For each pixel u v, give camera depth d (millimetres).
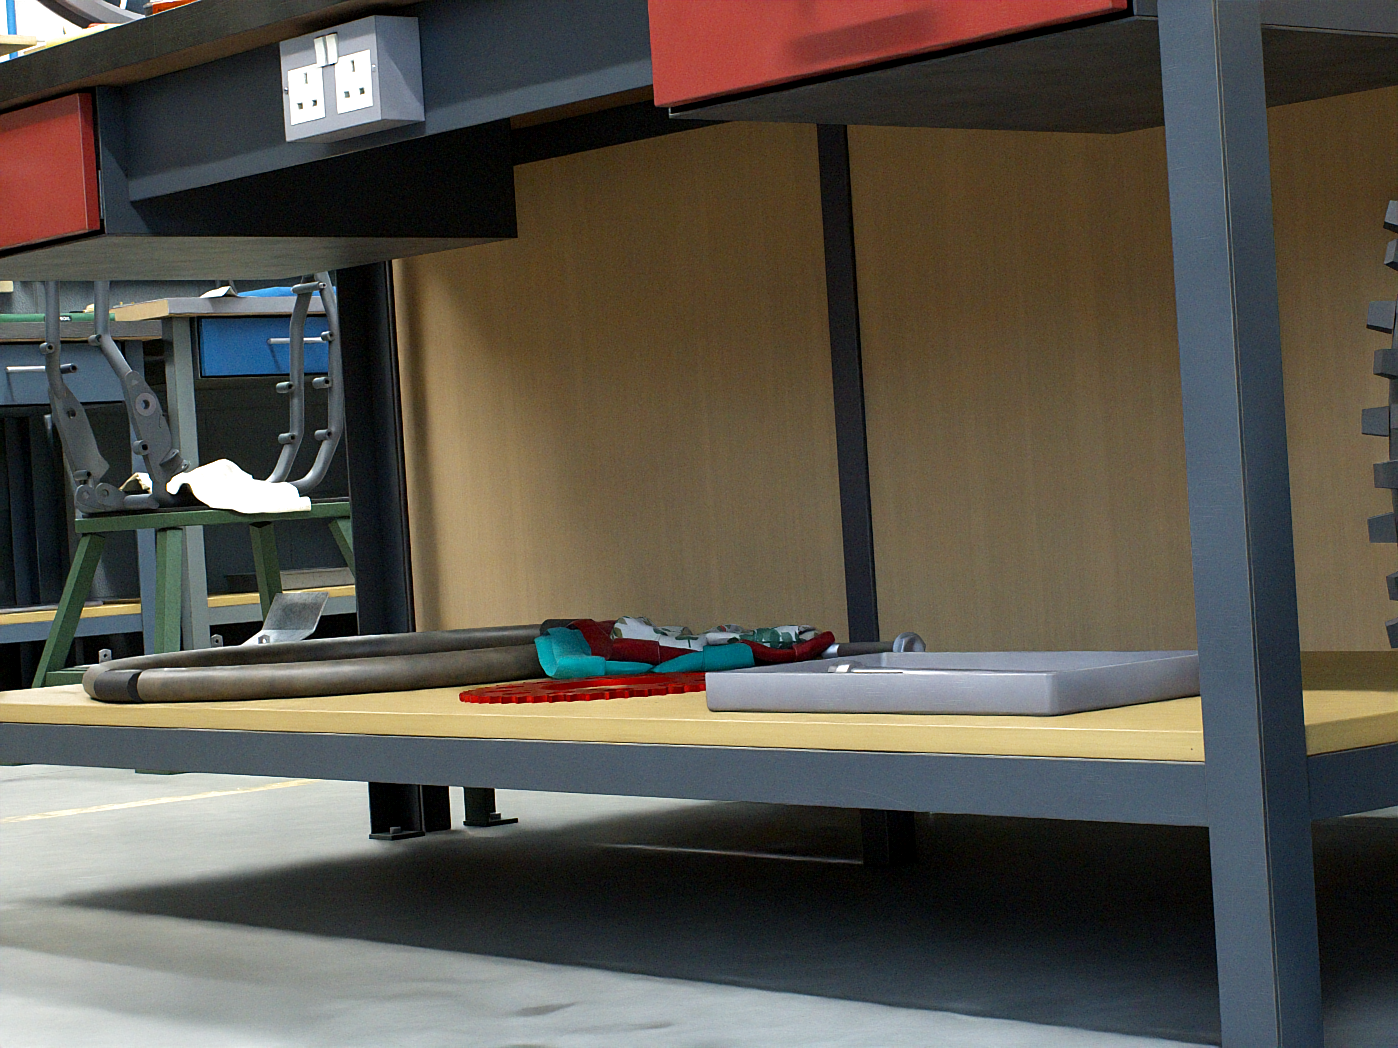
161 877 3484
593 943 2750
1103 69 2192
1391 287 2651
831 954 2596
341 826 3926
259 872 3471
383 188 3166
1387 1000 2213
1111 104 2407
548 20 2464
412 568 3790
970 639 3061
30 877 3569
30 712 3153
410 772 2631
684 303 3368
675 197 3370
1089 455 2927
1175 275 1948
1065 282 2938
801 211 3216
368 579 3760
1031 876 3014
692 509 3377
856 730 2210
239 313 7122
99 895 3350
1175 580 2854
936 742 2148
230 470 5263
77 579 5316
